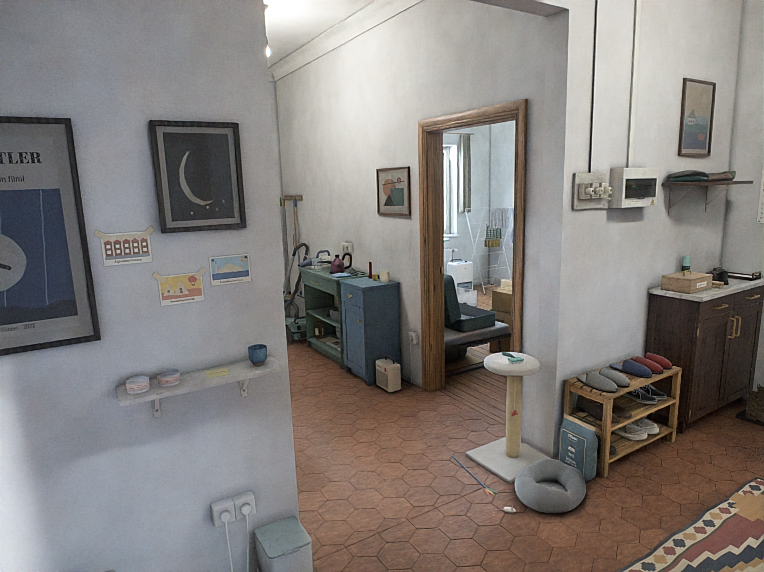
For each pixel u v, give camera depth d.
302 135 5.682
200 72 1.733
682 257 3.538
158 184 1.697
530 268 3.061
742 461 2.978
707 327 3.192
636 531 2.418
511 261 8.039
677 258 3.506
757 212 3.583
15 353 1.573
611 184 2.972
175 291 1.796
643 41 2.962
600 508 2.600
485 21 3.116
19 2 1.447
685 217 3.482
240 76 1.804
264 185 1.910
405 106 3.944
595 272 3.042
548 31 2.733
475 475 2.939
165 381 1.721
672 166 3.308
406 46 3.835
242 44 1.791
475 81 3.257
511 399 2.998
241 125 1.832
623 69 2.903
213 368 1.890
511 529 2.466
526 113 2.929
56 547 1.715
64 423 1.674
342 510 2.655
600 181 2.906
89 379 1.695
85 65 1.556
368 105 4.407
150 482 1.851
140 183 1.688
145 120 1.667
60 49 1.516
